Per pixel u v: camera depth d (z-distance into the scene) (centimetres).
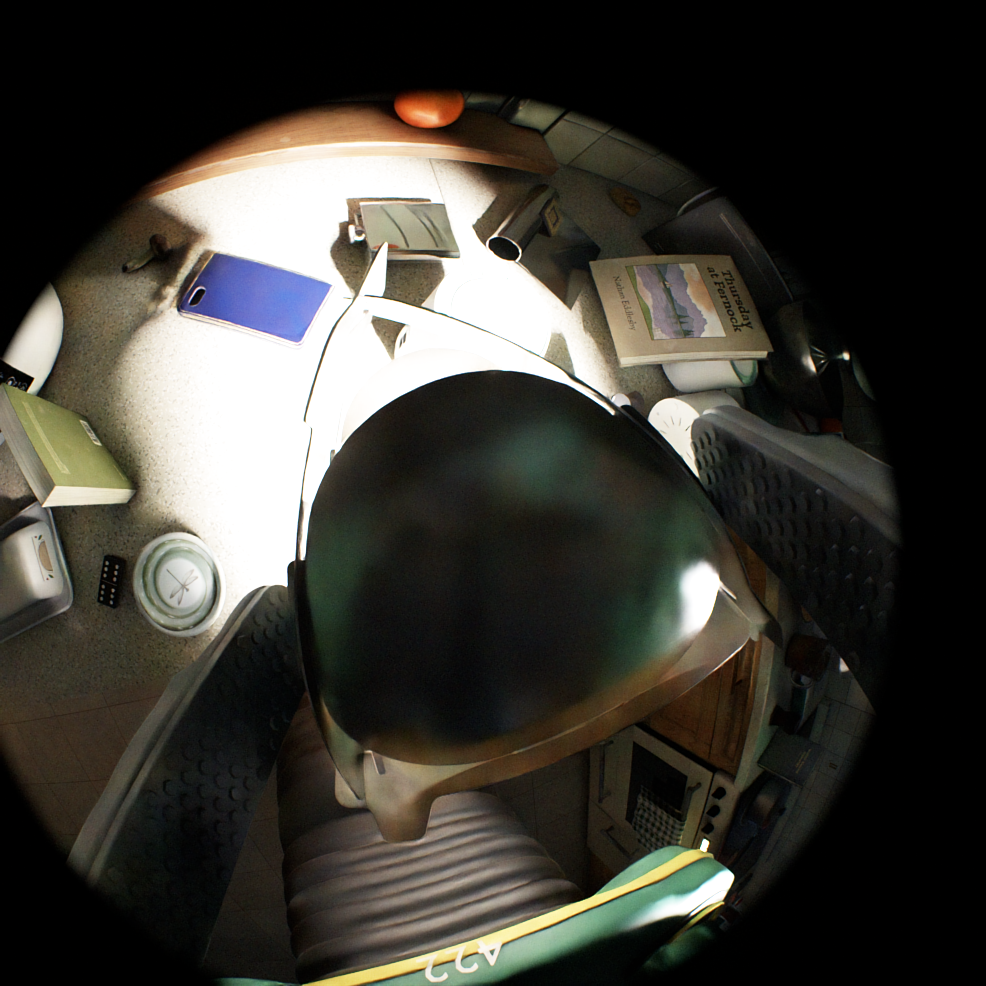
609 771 150.1
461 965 17.7
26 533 25.8
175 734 6.0
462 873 35.6
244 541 37.6
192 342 32.9
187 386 33.6
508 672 9.9
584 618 9.3
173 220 28.5
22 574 24.9
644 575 8.9
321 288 34.5
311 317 34.8
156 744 5.8
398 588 8.4
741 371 40.1
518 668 9.9
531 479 7.5
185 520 35.5
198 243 30.5
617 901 21.7
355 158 33.2
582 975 17.8
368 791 11.8
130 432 32.4
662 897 21.6
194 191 28.2
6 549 23.9
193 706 6.6
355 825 44.5
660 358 41.4
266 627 9.5
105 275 27.3
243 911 135.2
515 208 37.5
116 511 33.0
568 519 8.0
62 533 31.0
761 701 74.9
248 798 6.8
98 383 30.1
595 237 44.3
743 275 37.9
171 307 31.3
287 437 37.5
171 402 33.3
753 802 84.9
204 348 33.4
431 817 45.4
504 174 39.0
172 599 35.2
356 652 9.1
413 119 25.2
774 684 74.0
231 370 34.8
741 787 80.3
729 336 35.2
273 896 138.8
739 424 5.9
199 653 37.4
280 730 8.6
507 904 30.2
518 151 31.8
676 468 7.2
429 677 9.7
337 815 45.6
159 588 34.7
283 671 9.5
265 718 8.3
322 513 7.4
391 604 8.5
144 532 34.3
